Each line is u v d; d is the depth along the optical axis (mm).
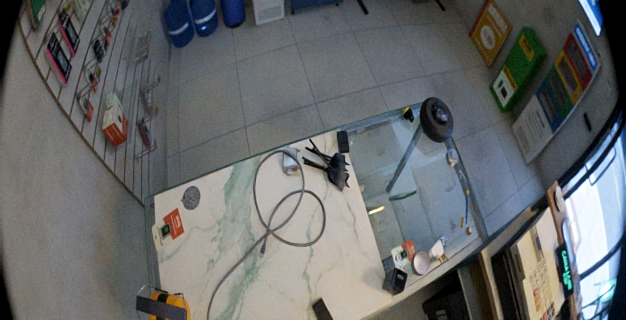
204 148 1941
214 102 2097
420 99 2182
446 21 2682
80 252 647
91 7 786
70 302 511
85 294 617
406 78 2261
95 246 764
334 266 731
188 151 1929
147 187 1403
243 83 2172
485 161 1990
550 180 1808
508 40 2060
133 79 1373
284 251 742
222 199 789
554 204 727
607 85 700
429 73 2310
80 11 656
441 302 1313
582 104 1173
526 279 643
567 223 688
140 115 1430
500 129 2137
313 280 715
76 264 604
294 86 2167
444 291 1445
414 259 702
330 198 802
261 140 1976
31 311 275
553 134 1538
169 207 771
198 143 1955
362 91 2175
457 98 2226
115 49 1096
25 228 333
